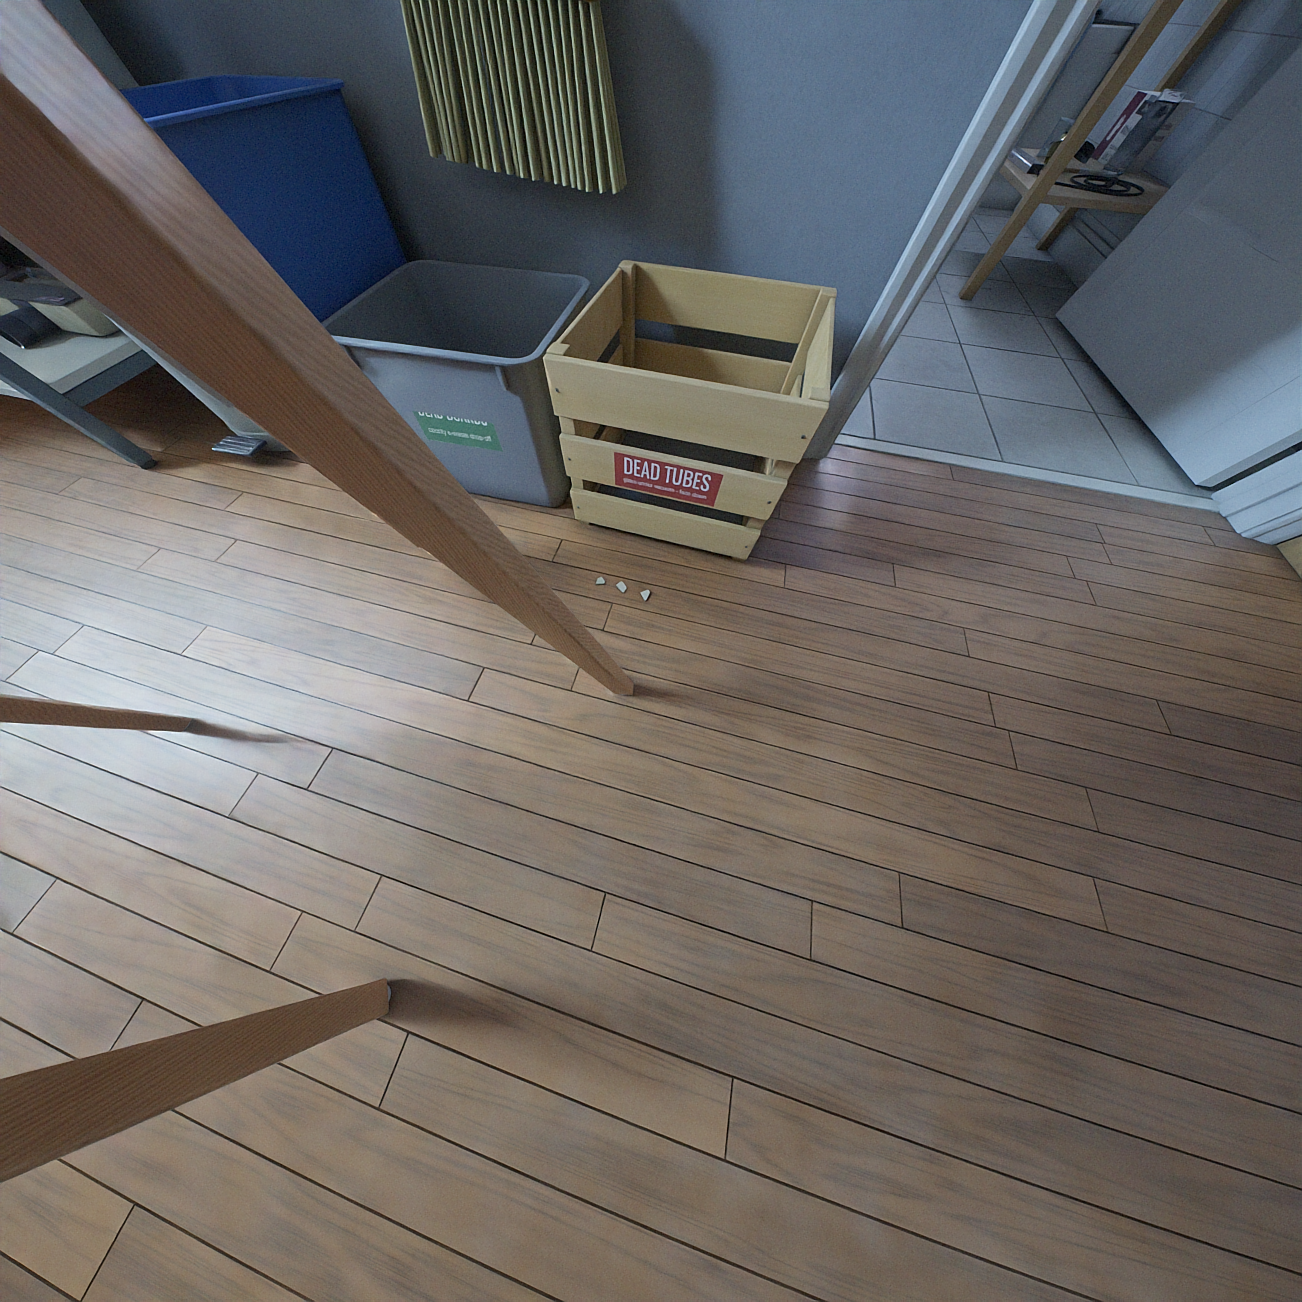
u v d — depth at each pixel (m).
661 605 0.533
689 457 0.628
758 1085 0.303
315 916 0.355
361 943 0.345
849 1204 0.271
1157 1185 0.274
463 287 0.541
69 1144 0.144
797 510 0.630
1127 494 0.655
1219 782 0.421
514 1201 0.271
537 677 0.478
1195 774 0.423
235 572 0.556
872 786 0.416
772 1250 0.260
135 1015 0.317
